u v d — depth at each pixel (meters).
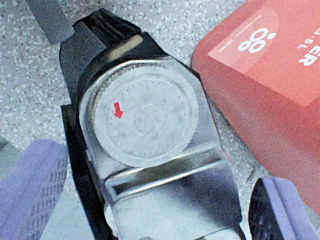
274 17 0.337
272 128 0.281
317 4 0.309
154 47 0.104
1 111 0.371
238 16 0.380
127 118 0.097
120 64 0.099
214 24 0.404
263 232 0.114
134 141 0.100
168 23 0.391
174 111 0.100
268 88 0.281
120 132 0.098
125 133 0.098
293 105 0.254
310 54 0.271
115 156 0.100
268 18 0.342
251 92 0.299
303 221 0.105
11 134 0.381
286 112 0.260
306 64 0.266
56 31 0.089
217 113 0.439
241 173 0.475
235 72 0.323
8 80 0.364
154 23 0.387
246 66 0.310
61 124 0.393
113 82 0.094
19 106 0.375
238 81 0.317
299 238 0.096
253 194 0.130
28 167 0.109
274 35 0.317
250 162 0.474
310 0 0.320
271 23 0.333
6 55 0.356
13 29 0.351
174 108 0.100
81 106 0.100
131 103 0.097
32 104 0.378
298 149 0.257
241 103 0.317
